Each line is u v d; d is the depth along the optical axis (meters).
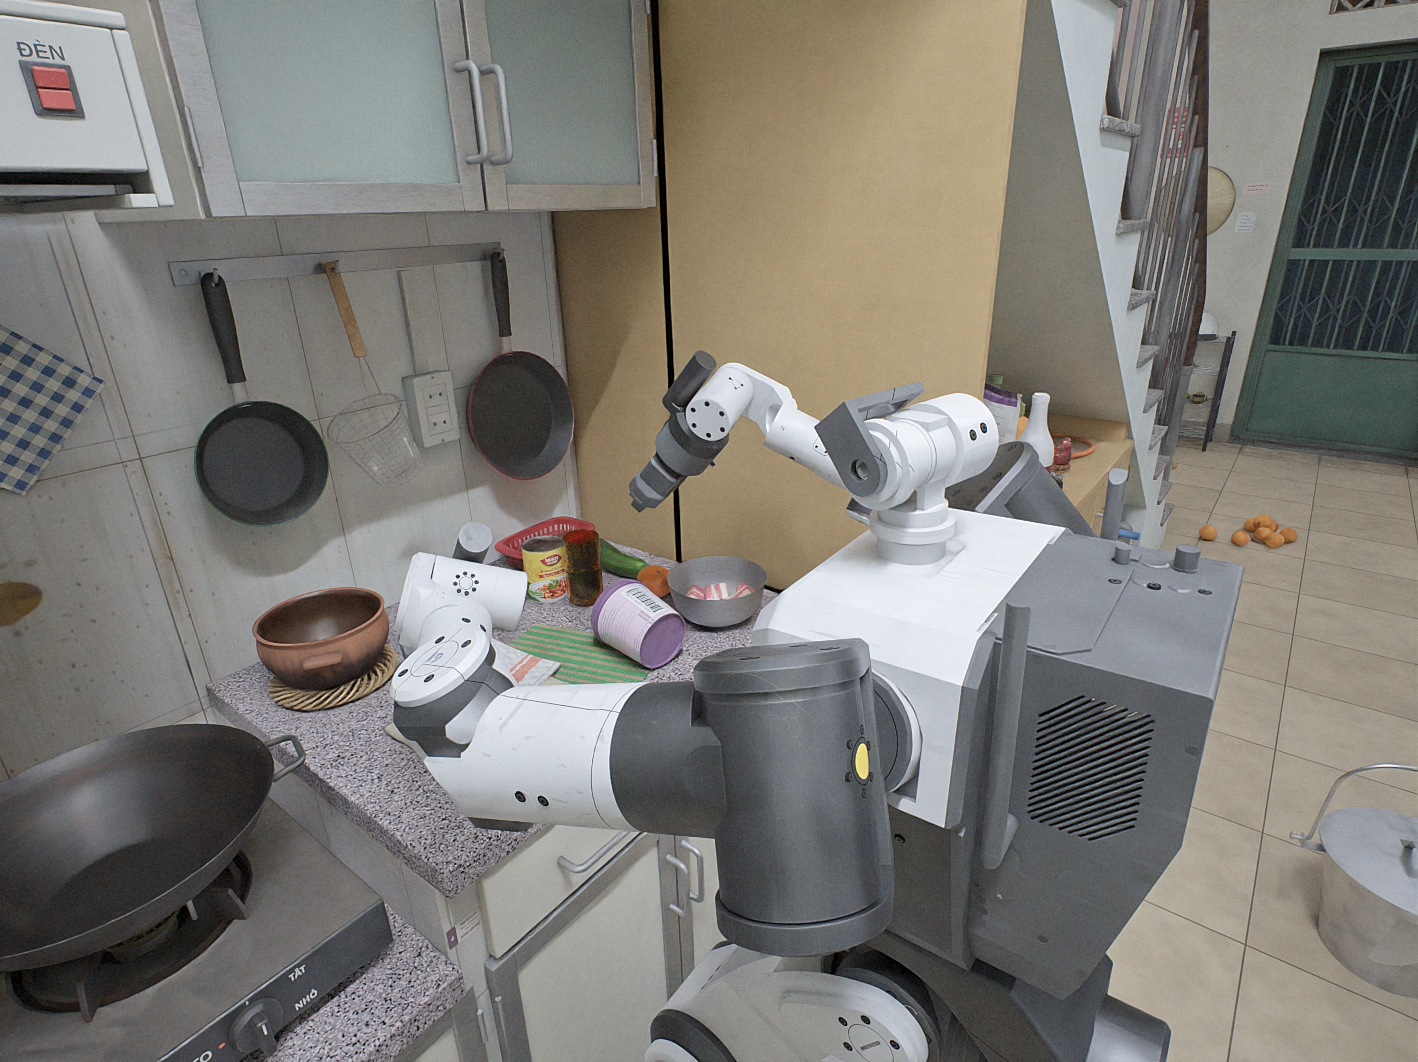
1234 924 1.715
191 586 1.145
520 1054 1.018
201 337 1.087
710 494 1.495
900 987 0.666
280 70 0.801
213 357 1.104
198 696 1.185
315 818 1.054
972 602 0.514
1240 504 4.026
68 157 0.587
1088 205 1.401
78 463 1.007
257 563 1.213
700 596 1.344
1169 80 1.876
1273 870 1.849
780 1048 0.822
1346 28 4.103
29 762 1.034
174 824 0.914
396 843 0.893
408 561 1.428
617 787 0.443
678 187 1.318
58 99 0.572
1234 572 0.541
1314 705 2.438
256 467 1.166
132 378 1.033
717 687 0.408
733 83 1.196
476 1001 0.929
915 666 0.478
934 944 0.577
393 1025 0.828
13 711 1.008
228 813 0.903
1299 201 4.575
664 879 1.211
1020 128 1.276
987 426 0.567
